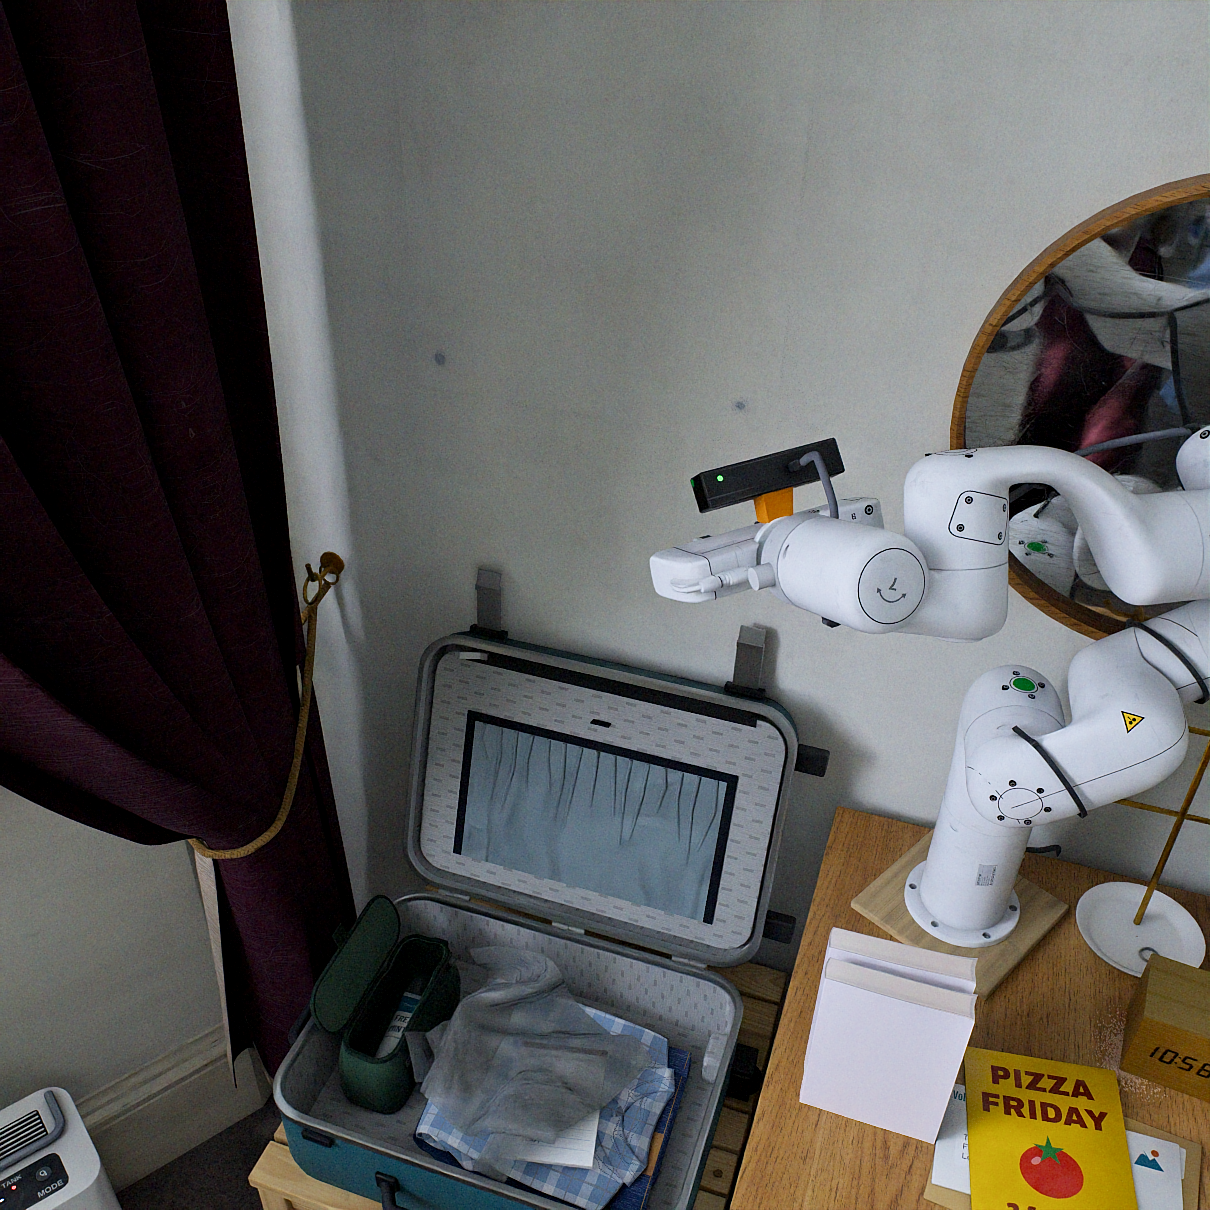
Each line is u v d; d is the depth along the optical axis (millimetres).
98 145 937
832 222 1119
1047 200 1048
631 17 1076
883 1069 1079
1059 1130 1122
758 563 978
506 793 1540
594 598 1456
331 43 1178
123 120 943
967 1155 1102
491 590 1469
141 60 968
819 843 1560
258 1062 1892
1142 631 1098
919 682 1371
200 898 1668
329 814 1593
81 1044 1655
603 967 1543
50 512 1059
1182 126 983
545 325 1274
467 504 1440
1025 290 1065
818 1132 1123
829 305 1163
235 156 1100
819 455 929
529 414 1342
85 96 913
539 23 1104
